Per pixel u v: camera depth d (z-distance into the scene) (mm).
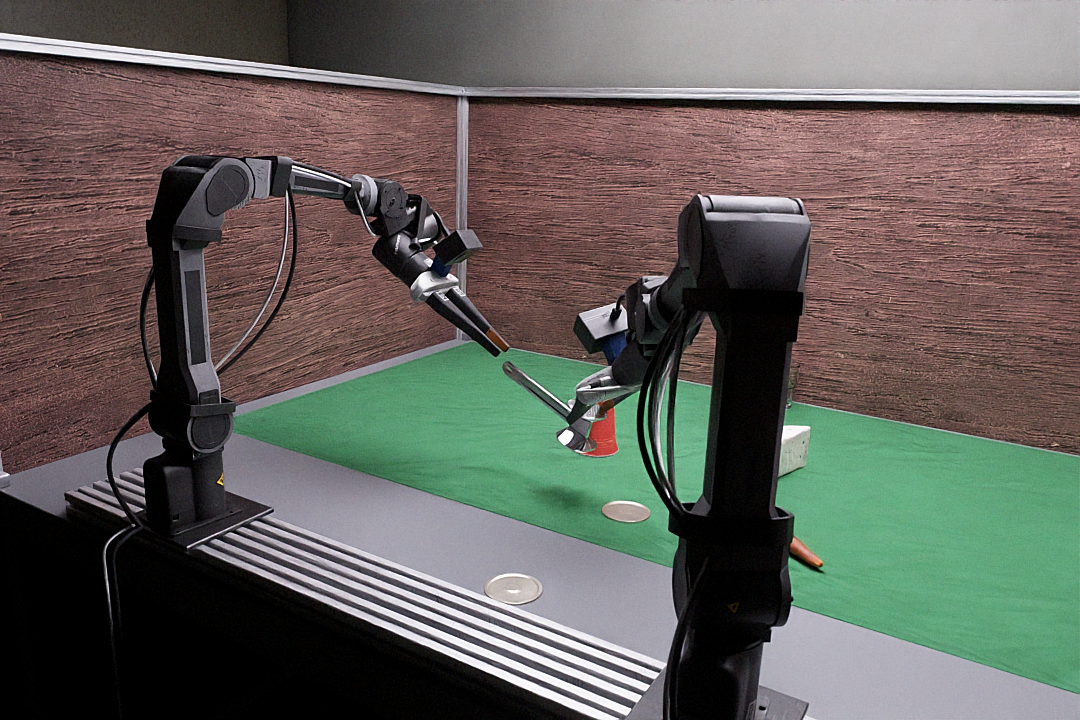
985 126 1428
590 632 881
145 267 1338
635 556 1043
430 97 1866
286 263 1588
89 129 1223
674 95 1678
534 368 1864
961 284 1498
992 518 1192
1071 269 1407
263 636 924
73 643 2012
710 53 1679
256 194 973
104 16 1823
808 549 1043
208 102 1385
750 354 605
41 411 1233
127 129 1273
